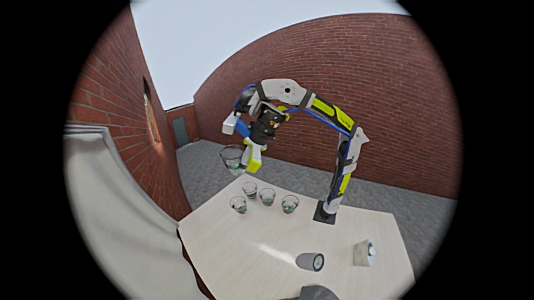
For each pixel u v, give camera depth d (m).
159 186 0.397
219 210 0.438
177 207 0.529
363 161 1.022
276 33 0.749
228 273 0.112
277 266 0.152
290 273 0.114
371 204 0.574
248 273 0.124
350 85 0.713
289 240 0.265
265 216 0.412
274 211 0.437
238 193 0.576
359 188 0.959
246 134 0.234
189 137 4.946
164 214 0.201
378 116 0.573
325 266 0.098
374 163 0.840
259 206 0.477
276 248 0.235
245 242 0.269
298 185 1.470
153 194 0.255
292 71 1.187
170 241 0.120
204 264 0.120
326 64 0.764
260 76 1.575
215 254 0.183
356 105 0.806
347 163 0.176
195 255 0.144
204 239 0.241
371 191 0.759
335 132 1.273
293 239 0.265
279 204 0.478
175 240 0.149
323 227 0.276
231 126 0.181
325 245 0.186
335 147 1.371
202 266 0.108
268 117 0.185
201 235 0.257
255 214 0.427
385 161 0.640
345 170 0.193
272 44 0.972
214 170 2.056
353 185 1.082
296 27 0.505
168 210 0.332
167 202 0.392
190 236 0.228
